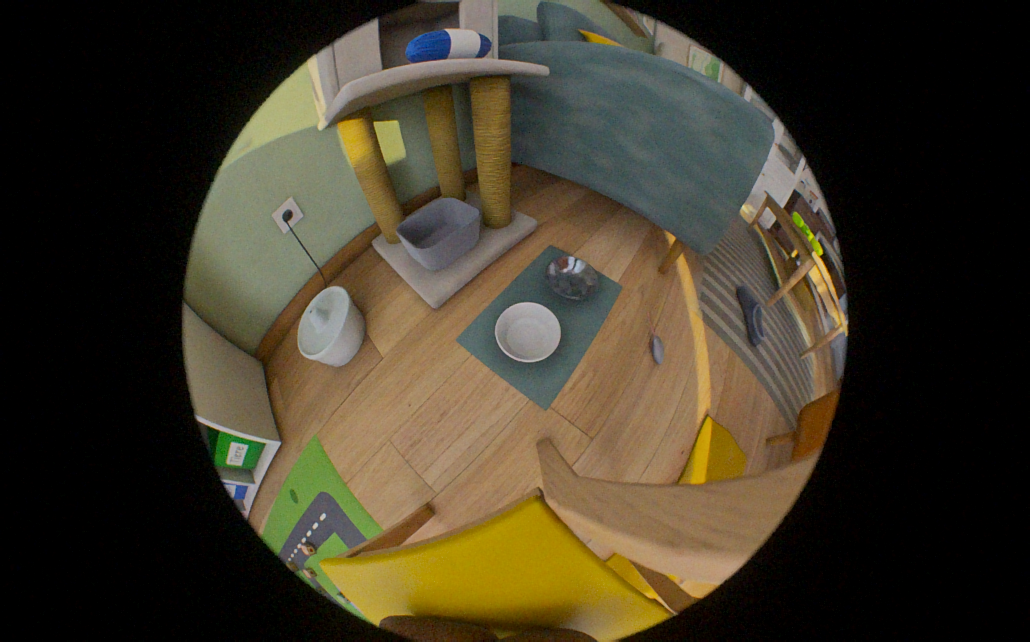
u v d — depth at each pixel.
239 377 0.219
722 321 0.479
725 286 0.554
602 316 0.485
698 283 0.556
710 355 0.432
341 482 0.278
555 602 0.052
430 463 0.334
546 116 0.380
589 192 0.783
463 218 0.548
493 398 0.401
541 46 0.192
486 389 0.410
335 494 0.257
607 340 0.460
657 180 0.341
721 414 0.349
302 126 0.162
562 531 0.091
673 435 0.346
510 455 0.348
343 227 0.493
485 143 0.353
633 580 0.159
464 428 0.372
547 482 0.128
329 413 0.358
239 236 0.171
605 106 0.275
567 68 0.228
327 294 0.417
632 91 0.205
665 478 0.300
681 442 0.335
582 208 0.711
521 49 0.215
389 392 0.398
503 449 0.354
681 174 0.286
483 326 0.472
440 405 0.392
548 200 0.729
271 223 0.260
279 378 0.379
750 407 0.339
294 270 0.407
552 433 0.368
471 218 0.526
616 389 0.406
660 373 0.418
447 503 0.295
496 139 0.346
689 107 0.152
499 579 0.068
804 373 0.323
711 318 0.483
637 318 0.487
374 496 0.280
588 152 0.404
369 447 0.335
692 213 0.330
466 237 0.487
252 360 0.317
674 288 0.539
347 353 0.404
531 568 0.074
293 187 0.266
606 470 0.327
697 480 0.275
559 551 0.082
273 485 0.194
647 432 0.357
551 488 0.112
